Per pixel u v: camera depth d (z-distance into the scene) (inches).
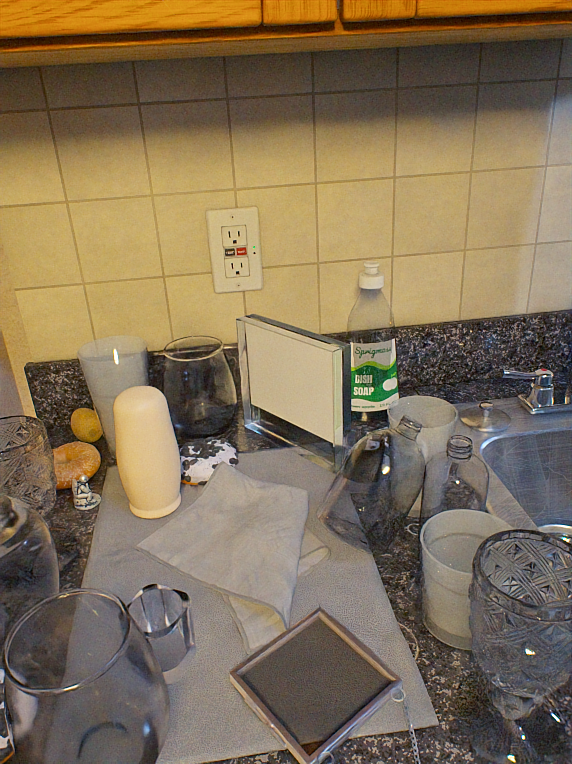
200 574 24.19
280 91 30.08
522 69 31.17
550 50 30.96
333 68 29.96
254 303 34.64
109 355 34.81
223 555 24.78
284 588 22.28
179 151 30.64
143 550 25.58
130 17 17.39
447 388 37.60
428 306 36.20
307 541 25.23
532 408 33.74
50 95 28.81
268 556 23.92
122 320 34.02
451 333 36.66
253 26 18.26
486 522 26.29
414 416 34.73
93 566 24.90
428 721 18.23
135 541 26.19
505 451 32.64
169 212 31.85
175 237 32.45
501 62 30.89
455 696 19.05
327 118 30.92
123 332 34.33
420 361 37.20
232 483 28.54
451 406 35.23
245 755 17.66
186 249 32.80
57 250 31.92
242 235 32.66
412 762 17.29
